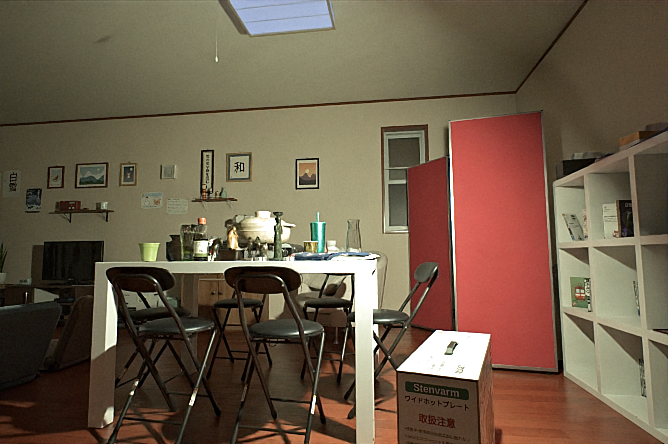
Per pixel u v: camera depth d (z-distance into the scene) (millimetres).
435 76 3566
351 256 1641
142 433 1551
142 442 1476
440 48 3085
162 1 2495
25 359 2108
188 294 2362
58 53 3118
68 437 1521
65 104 4152
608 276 1899
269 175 4201
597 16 2383
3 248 4603
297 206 4125
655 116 1889
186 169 4349
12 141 4716
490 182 2449
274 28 2631
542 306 2303
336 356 2724
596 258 1914
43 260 4246
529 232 2358
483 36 2920
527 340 2313
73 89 3785
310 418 1368
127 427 1607
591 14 2451
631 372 1848
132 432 1561
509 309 2356
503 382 2141
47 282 4479
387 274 3927
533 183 2373
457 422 950
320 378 2235
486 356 1217
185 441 1481
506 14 2656
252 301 2340
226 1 2499
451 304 3341
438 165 3543
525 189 2384
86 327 2514
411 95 3985
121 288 1457
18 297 4031
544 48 3096
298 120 4207
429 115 4005
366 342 1470
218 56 3183
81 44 2990
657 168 1567
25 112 4371
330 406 1817
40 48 3042
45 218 4556
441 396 971
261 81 3642
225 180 4270
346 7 2568
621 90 2156
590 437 1490
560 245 2272
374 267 1816
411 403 1002
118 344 3153
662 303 1522
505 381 2158
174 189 4349
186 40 2945
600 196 1936
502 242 2399
